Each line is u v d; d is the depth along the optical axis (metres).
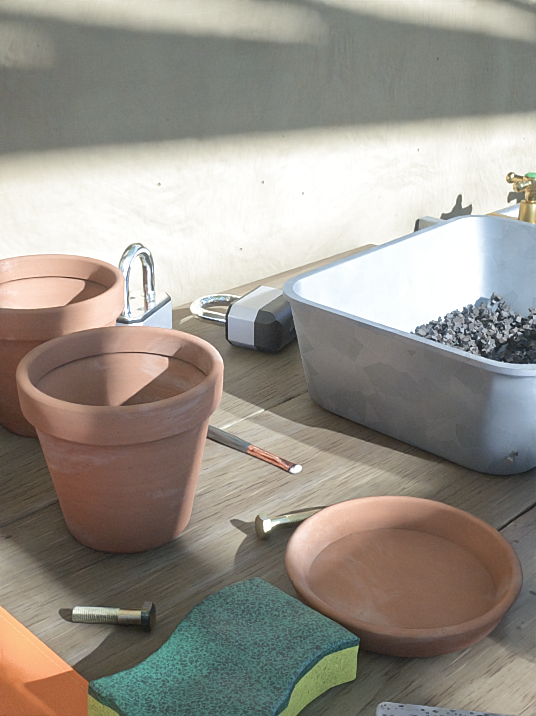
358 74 0.984
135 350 0.589
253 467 0.636
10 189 0.750
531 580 0.533
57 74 0.748
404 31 1.014
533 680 0.464
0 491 0.607
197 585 0.526
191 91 0.843
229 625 0.456
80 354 0.580
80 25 0.749
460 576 0.524
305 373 0.708
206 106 0.859
